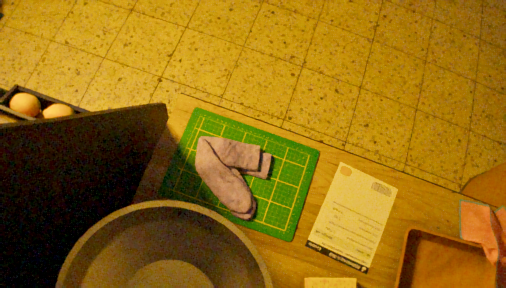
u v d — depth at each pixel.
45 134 0.539
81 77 1.985
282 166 0.969
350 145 1.984
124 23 2.100
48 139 0.551
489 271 0.916
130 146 0.921
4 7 2.083
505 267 0.901
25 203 0.543
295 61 2.105
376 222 0.947
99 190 0.820
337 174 0.976
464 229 0.957
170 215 0.568
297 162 0.975
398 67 2.149
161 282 0.599
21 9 2.086
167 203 0.550
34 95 1.011
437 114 2.080
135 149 0.966
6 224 0.509
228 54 2.086
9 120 0.590
